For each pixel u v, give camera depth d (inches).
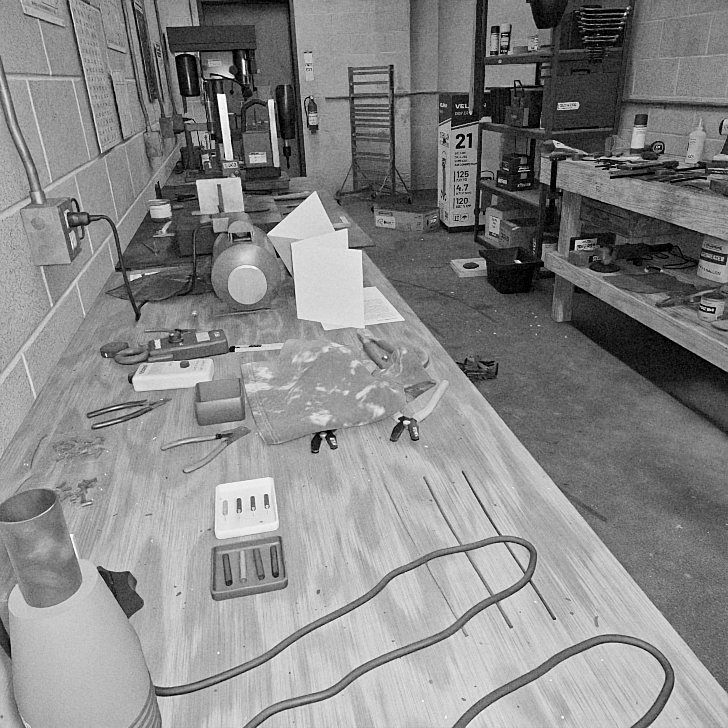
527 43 185.79
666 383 113.51
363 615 22.72
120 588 23.44
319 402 35.73
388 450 32.63
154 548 26.45
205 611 23.19
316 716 19.22
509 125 178.42
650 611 22.41
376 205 263.75
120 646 16.08
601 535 77.44
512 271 158.76
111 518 28.40
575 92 153.32
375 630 22.09
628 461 91.65
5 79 40.58
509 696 19.58
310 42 270.25
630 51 153.41
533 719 18.87
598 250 125.20
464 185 219.71
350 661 20.97
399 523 27.29
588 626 21.91
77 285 54.18
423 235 224.77
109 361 44.65
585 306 151.59
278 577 24.52
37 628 14.65
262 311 53.07
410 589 23.78
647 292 112.00
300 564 25.23
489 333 138.38
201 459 32.55
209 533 27.18
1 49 42.61
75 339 48.81
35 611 14.83
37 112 48.82
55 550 14.57
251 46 169.43
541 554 25.22
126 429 35.71
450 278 176.52
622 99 156.85
